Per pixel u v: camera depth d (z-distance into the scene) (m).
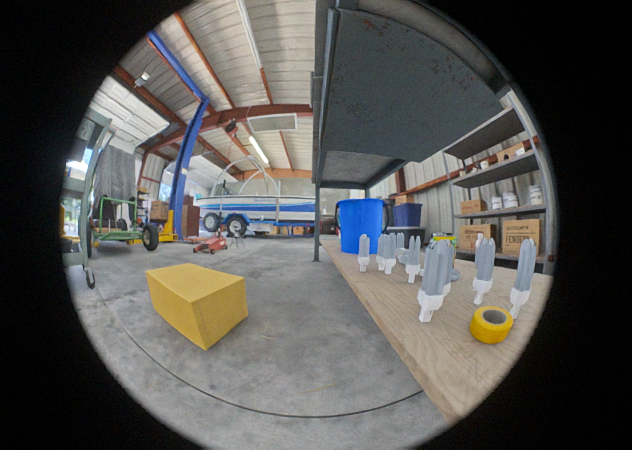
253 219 4.080
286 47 1.515
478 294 0.107
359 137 0.495
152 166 3.870
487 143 0.641
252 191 8.578
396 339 0.111
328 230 7.909
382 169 1.065
